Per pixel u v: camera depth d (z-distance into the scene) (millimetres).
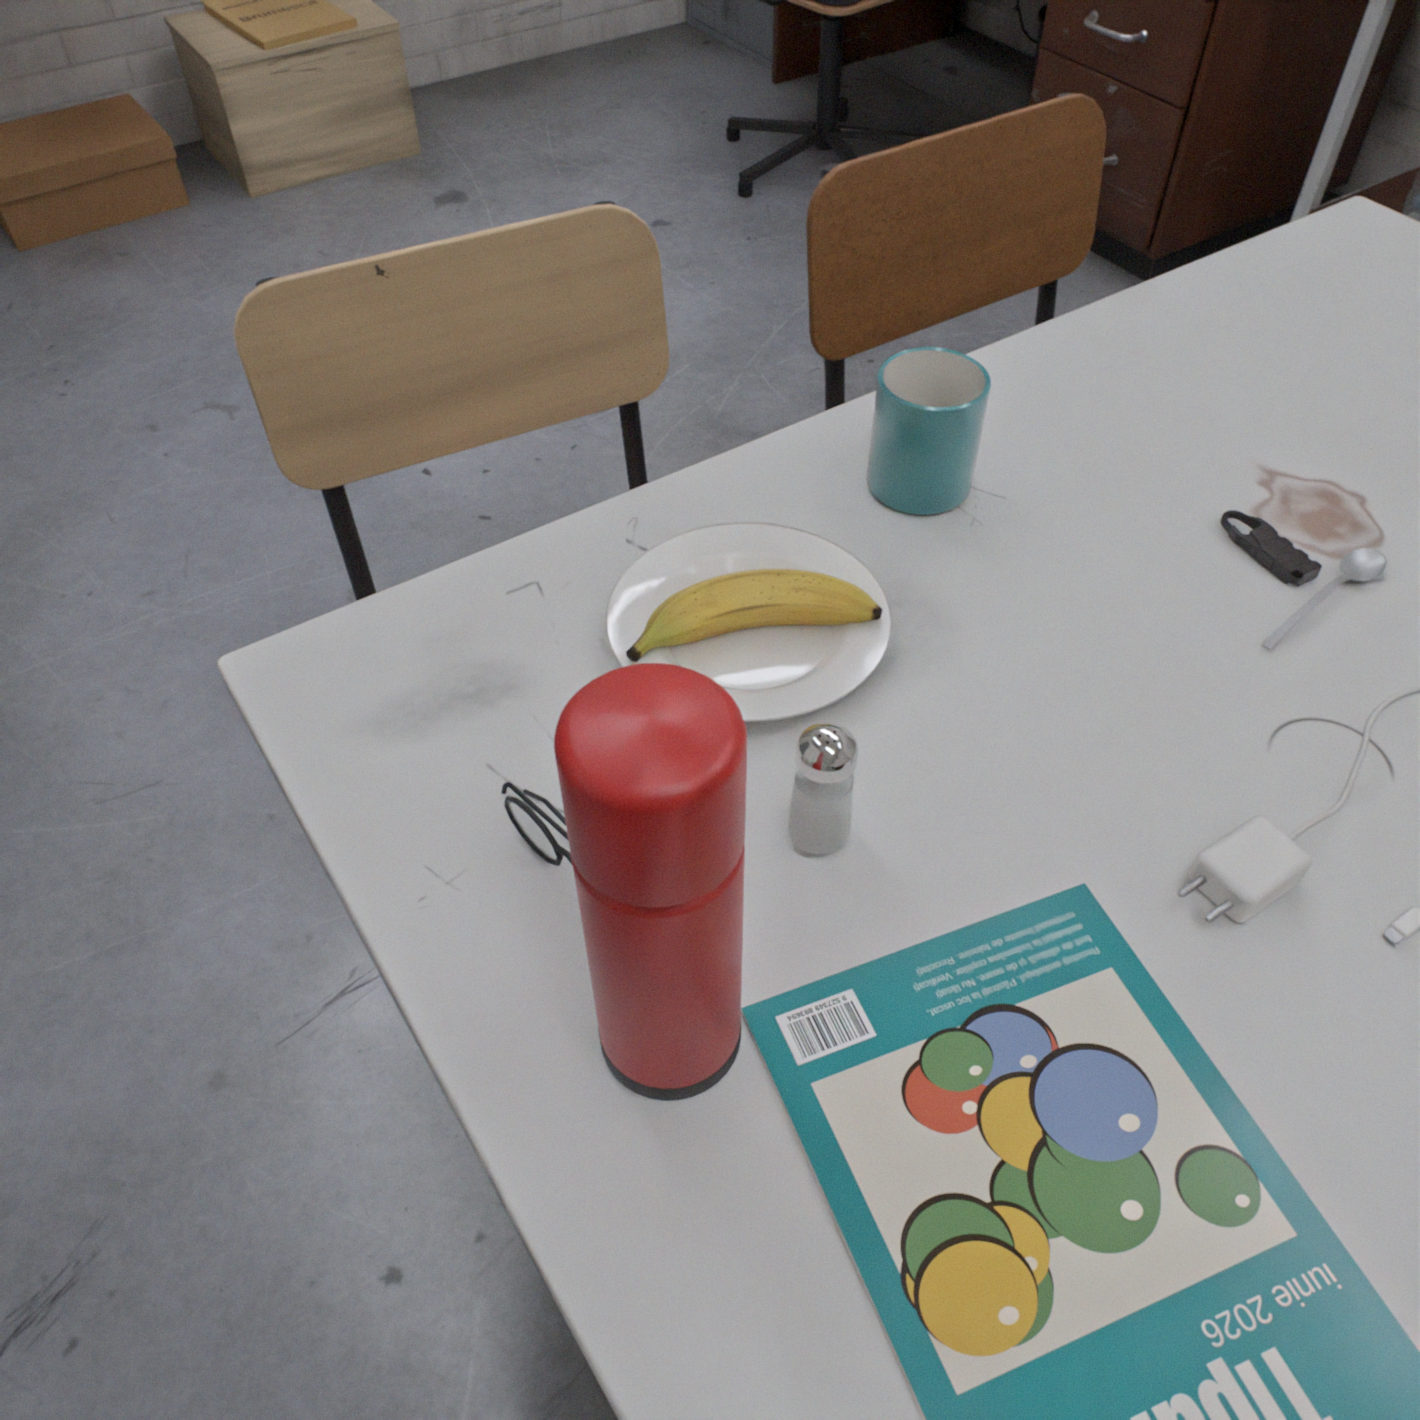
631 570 839
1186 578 857
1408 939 660
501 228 1085
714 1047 575
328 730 765
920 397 913
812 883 687
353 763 747
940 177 1236
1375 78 2561
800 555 852
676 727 439
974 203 1278
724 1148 585
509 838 709
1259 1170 572
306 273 1032
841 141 2896
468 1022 630
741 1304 538
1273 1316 529
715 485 931
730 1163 580
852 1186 568
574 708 450
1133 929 665
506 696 784
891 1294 536
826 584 797
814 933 665
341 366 1089
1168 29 2256
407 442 1158
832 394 1334
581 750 436
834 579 799
